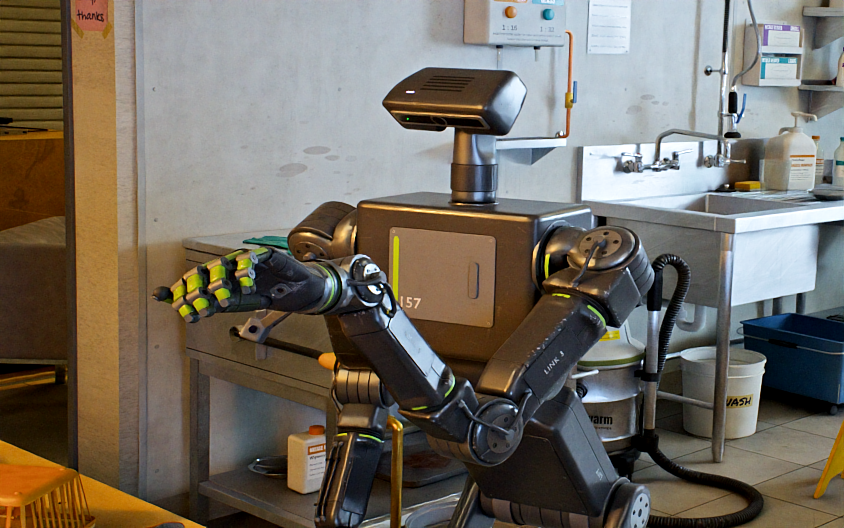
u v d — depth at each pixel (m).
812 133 5.609
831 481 4.158
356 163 3.872
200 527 1.524
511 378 1.613
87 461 3.551
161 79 3.388
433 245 1.818
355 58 3.821
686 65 4.932
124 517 1.550
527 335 1.664
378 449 2.089
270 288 1.306
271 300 1.313
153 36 3.357
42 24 7.085
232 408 3.671
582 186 4.561
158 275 3.453
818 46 5.513
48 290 4.306
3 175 4.975
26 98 7.076
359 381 2.084
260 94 3.606
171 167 3.440
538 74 4.372
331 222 1.916
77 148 3.448
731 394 4.540
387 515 3.286
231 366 3.320
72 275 3.501
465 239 1.797
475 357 1.815
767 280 4.476
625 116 4.718
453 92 1.777
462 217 1.796
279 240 3.372
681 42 4.894
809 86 5.441
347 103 3.821
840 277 5.921
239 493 3.417
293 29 3.656
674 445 4.481
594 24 4.533
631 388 4.035
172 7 3.385
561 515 2.149
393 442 3.144
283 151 3.683
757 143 5.282
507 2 4.076
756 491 3.938
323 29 3.728
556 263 1.768
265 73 3.609
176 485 3.575
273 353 3.202
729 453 4.412
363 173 3.895
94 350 3.481
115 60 3.296
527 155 4.383
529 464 2.046
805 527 3.747
